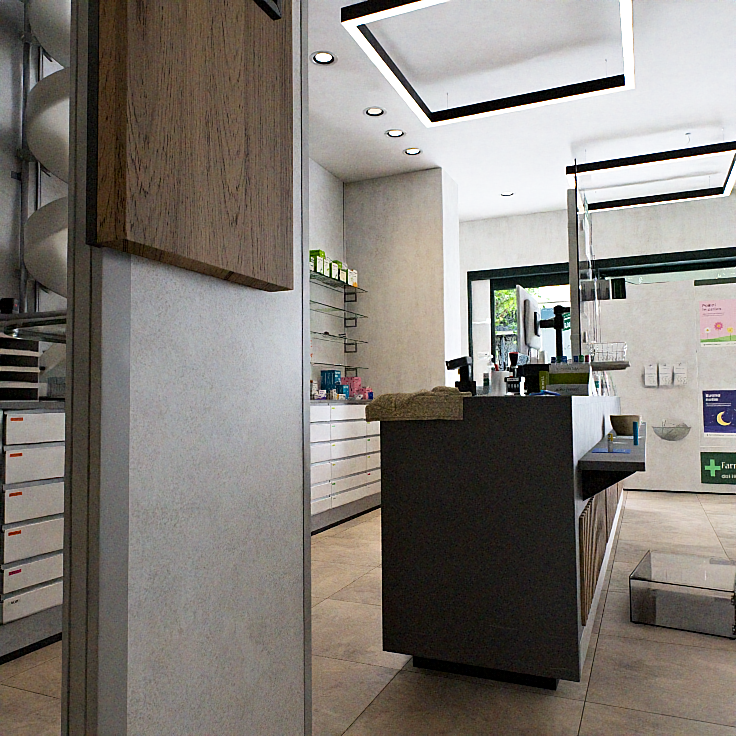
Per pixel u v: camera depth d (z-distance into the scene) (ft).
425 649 6.872
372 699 6.418
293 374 4.260
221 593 3.480
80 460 2.772
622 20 10.364
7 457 7.444
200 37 3.132
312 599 9.669
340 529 14.895
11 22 9.388
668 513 16.509
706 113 15.268
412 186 18.956
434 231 18.620
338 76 13.342
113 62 2.703
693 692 6.498
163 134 2.868
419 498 6.971
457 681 6.807
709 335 19.861
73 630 2.747
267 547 3.910
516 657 6.485
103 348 2.765
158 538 3.048
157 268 3.096
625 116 15.384
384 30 11.700
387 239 19.210
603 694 6.474
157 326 3.084
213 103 3.212
